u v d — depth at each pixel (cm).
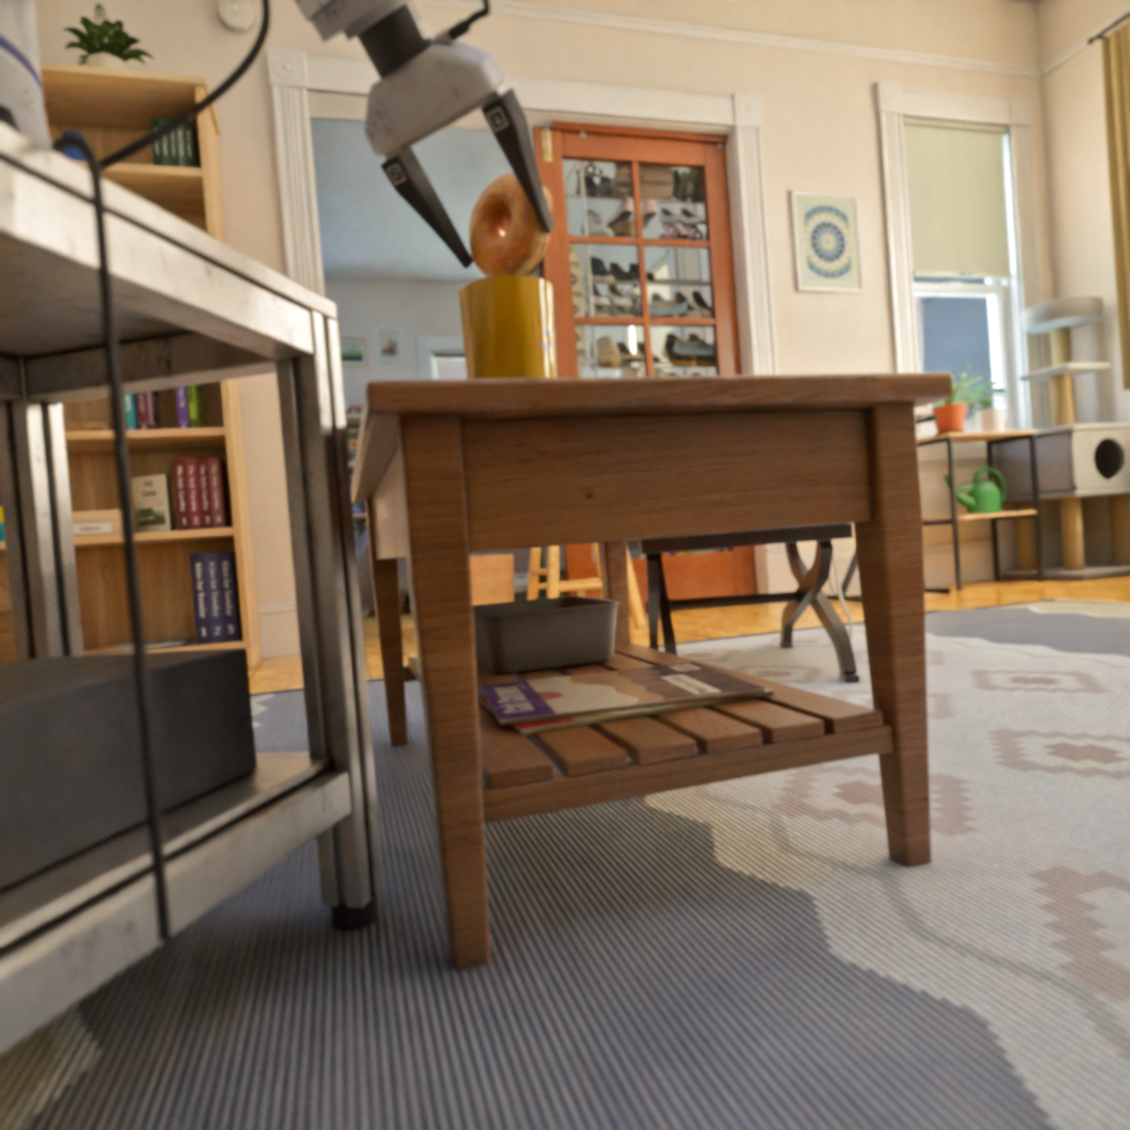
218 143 277.6
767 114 339.6
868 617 71.8
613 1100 44.0
